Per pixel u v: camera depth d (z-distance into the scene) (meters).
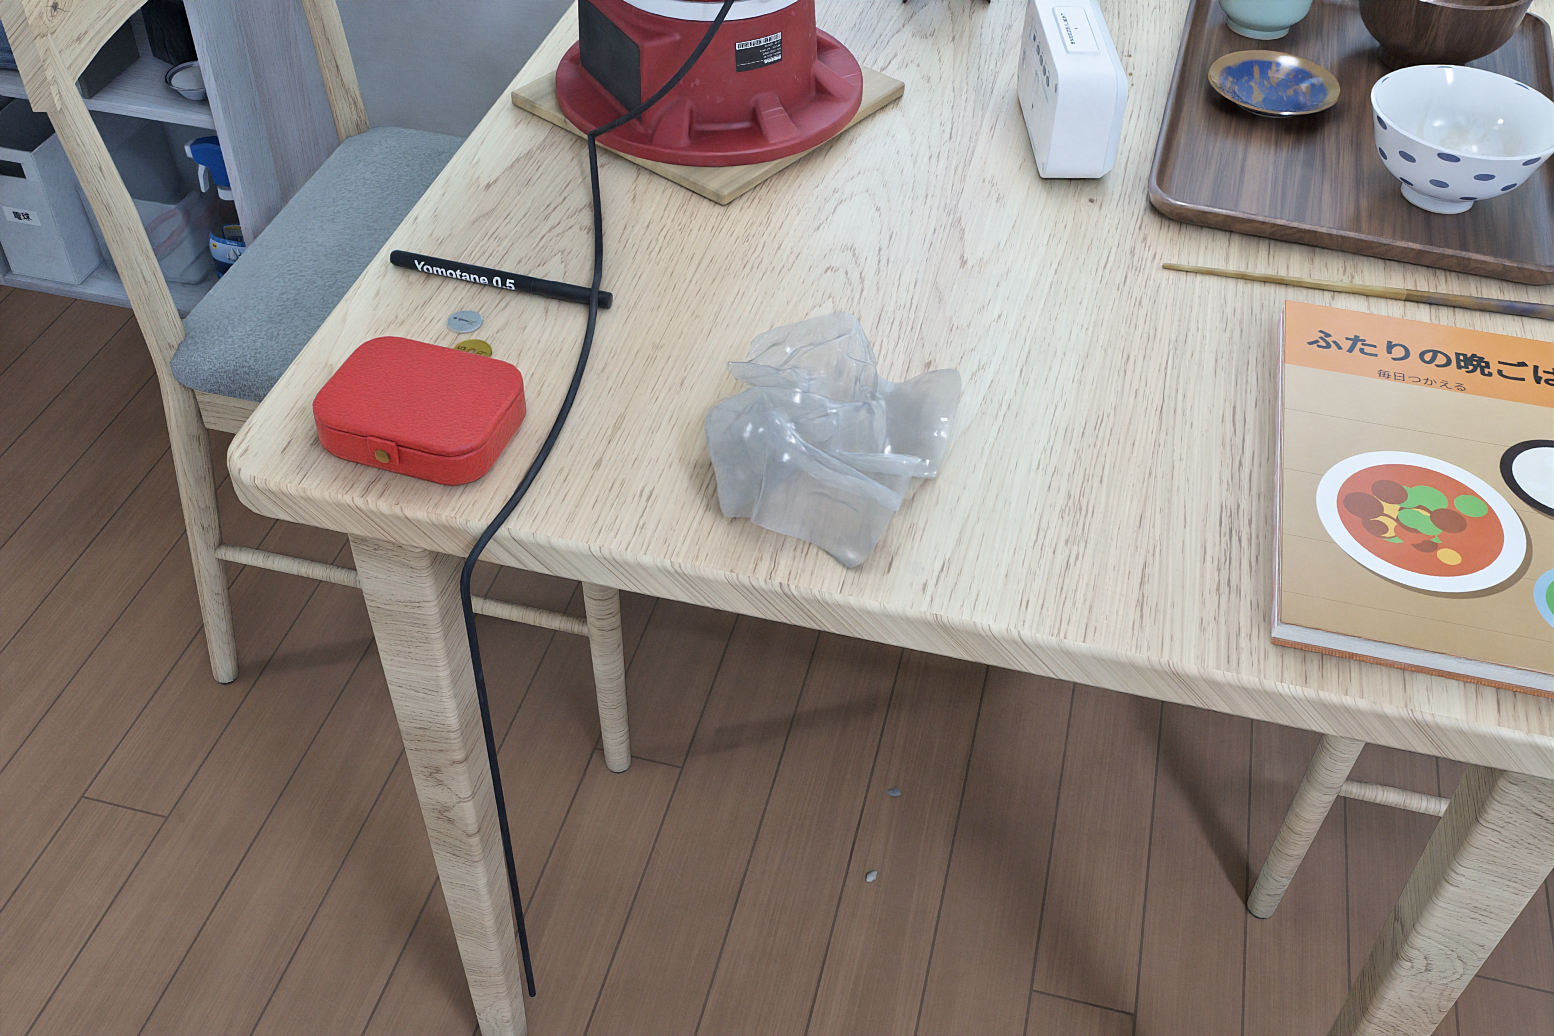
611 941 1.363
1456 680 0.689
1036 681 1.592
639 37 0.947
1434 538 0.732
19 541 1.706
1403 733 0.682
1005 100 1.063
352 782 1.481
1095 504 0.768
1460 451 0.779
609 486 0.769
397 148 1.483
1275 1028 1.317
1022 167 1.000
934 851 1.439
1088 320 0.880
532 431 0.798
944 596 0.719
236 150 1.807
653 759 1.509
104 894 1.385
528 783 1.484
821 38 1.060
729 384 0.830
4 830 1.432
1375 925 1.392
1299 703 0.686
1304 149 1.015
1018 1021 1.316
